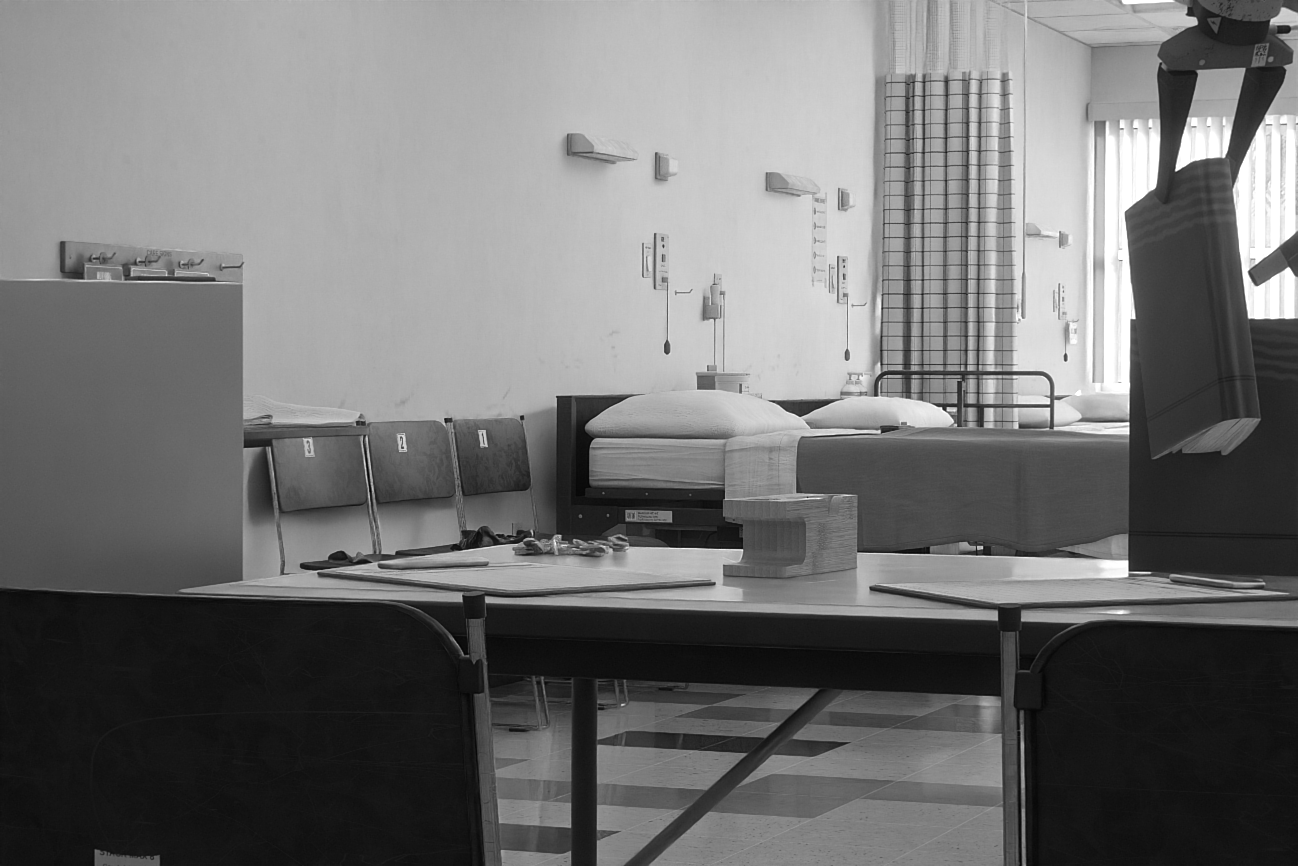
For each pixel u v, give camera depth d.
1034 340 14.449
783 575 2.639
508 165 8.563
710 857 5.531
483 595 1.715
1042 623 2.205
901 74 11.870
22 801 1.864
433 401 8.112
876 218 11.965
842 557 2.748
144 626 1.794
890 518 8.300
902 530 8.292
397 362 7.901
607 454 8.656
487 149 8.425
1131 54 15.442
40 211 6.294
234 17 7.061
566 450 8.690
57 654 1.827
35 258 6.278
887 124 11.896
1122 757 1.634
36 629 1.832
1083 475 8.096
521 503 8.678
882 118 12.027
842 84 11.522
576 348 9.054
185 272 6.769
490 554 2.969
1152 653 1.616
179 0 6.822
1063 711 1.645
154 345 2.740
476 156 8.356
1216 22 2.539
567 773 6.679
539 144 8.771
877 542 8.315
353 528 7.672
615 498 9.020
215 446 2.767
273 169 7.249
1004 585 2.496
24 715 1.850
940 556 2.961
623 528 9.432
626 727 7.545
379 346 7.800
